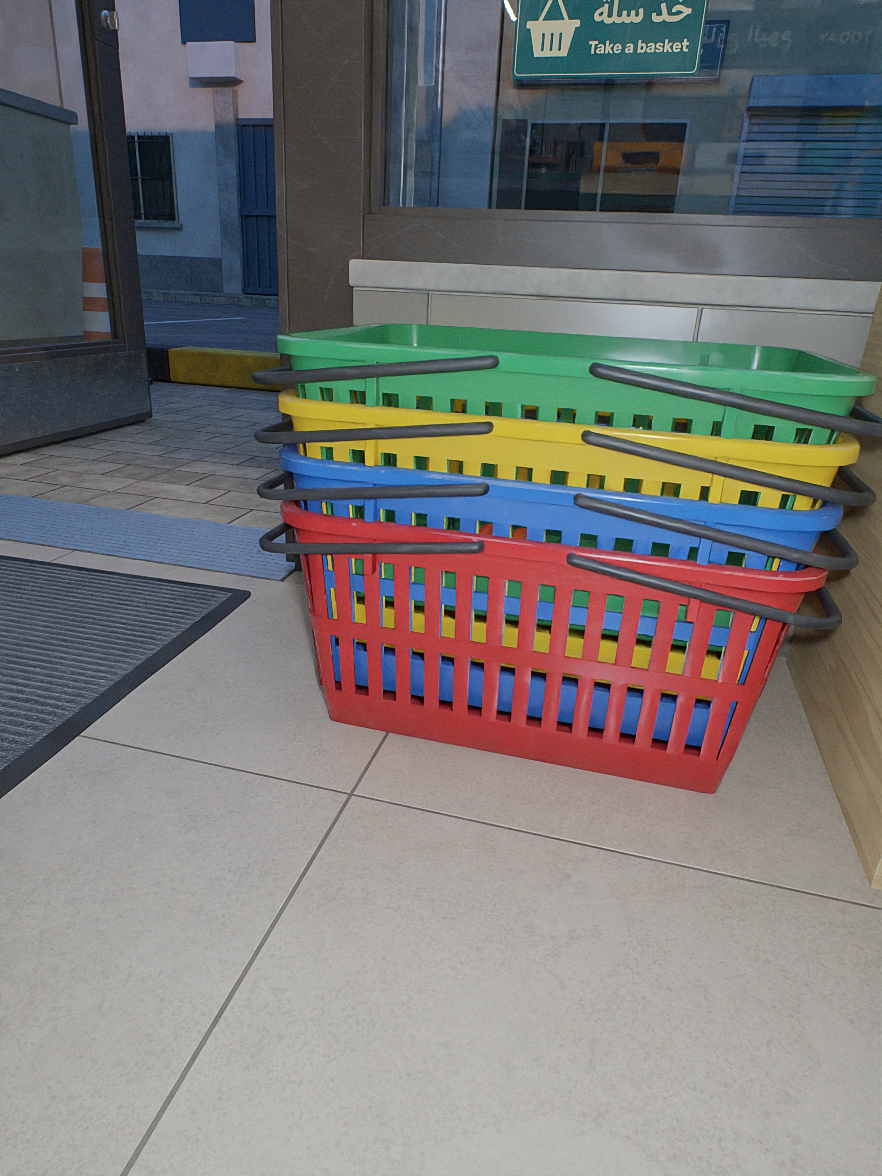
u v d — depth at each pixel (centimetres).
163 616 90.9
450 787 63.5
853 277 78.2
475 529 57.8
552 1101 39.3
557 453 53.7
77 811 58.5
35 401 168.9
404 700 67.3
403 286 85.9
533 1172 36.1
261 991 44.5
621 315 81.6
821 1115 39.3
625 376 48.9
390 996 44.6
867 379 47.4
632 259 83.1
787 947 49.4
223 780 62.9
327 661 67.7
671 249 81.7
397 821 59.2
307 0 82.5
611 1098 39.6
